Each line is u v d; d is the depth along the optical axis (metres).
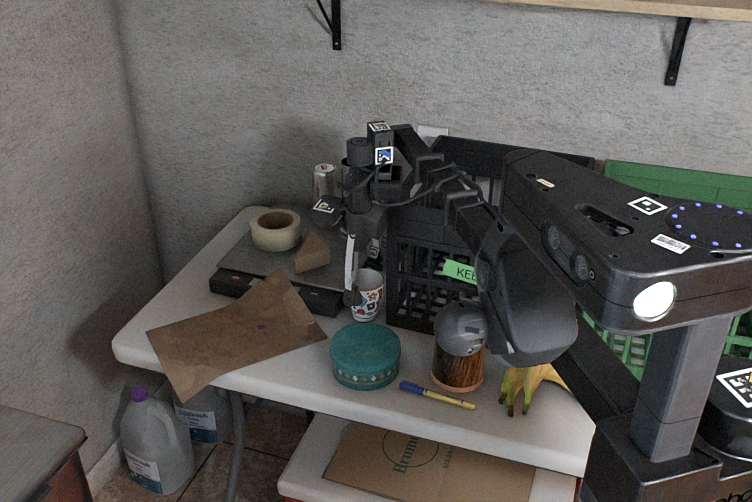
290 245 1.648
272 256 1.627
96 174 1.831
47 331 1.760
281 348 1.430
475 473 1.627
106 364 2.008
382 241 1.643
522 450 1.226
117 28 1.811
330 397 1.320
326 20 1.564
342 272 1.574
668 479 0.580
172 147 1.946
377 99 1.685
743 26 1.370
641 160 1.560
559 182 0.561
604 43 1.465
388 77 1.649
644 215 0.518
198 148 1.920
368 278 1.511
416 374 1.370
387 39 1.605
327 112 1.744
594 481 0.648
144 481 2.033
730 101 1.444
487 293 0.652
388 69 1.640
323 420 1.781
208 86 1.814
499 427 1.258
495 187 1.702
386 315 1.482
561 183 0.560
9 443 1.341
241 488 2.070
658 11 1.218
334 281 1.546
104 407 2.034
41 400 1.783
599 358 0.760
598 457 0.635
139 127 1.948
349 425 1.767
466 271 1.361
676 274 0.463
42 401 1.787
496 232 0.625
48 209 1.692
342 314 1.524
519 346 0.617
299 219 1.669
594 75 1.502
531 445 1.224
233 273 1.585
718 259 0.471
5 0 1.474
